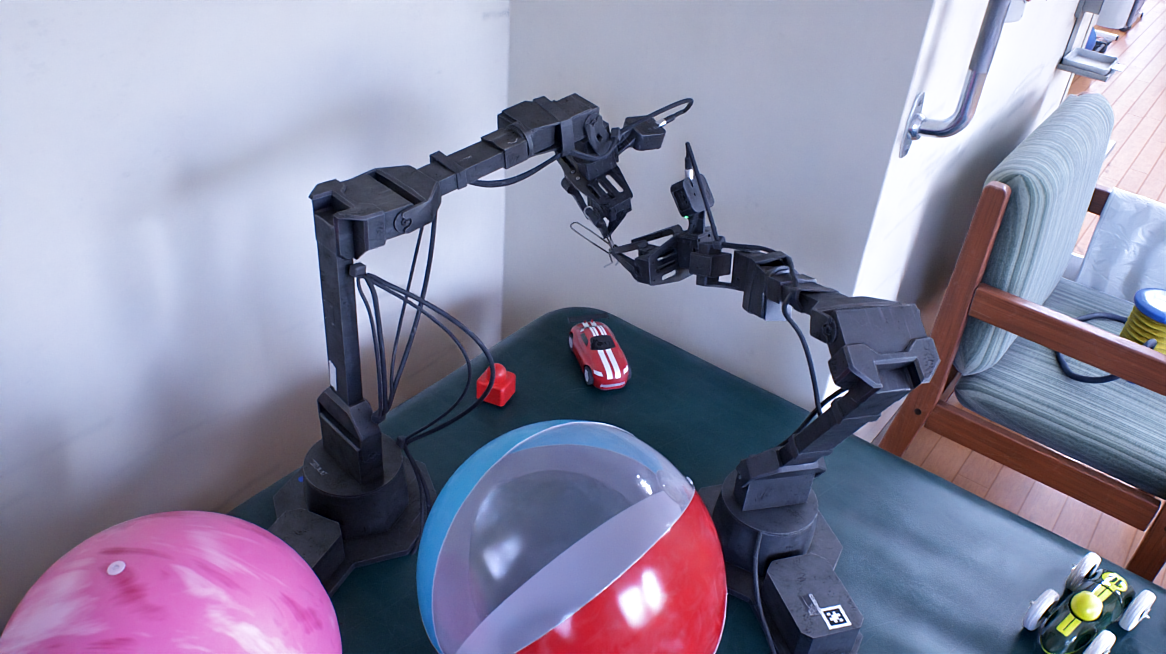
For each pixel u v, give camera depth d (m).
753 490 1.126
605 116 1.543
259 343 1.430
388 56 1.402
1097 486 1.523
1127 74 4.724
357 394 1.087
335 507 1.124
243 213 1.306
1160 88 4.580
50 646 0.707
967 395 1.641
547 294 1.823
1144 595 1.109
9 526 1.204
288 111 1.296
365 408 1.094
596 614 0.801
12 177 1.027
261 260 1.367
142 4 1.066
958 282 1.523
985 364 1.606
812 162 1.340
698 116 1.429
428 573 0.880
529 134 1.092
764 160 1.389
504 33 1.589
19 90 0.995
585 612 0.800
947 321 1.565
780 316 1.098
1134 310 1.667
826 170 1.332
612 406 1.422
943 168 1.525
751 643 1.082
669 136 1.479
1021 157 1.485
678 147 1.477
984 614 1.143
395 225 0.973
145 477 1.356
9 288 1.076
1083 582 1.142
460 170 1.038
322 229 0.971
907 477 1.341
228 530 0.817
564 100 1.153
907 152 1.296
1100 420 1.554
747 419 1.419
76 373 1.194
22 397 1.146
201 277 1.292
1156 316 1.608
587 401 1.428
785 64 1.301
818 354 1.478
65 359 1.173
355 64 1.357
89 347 1.194
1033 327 1.475
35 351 1.135
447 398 1.407
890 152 1.260
